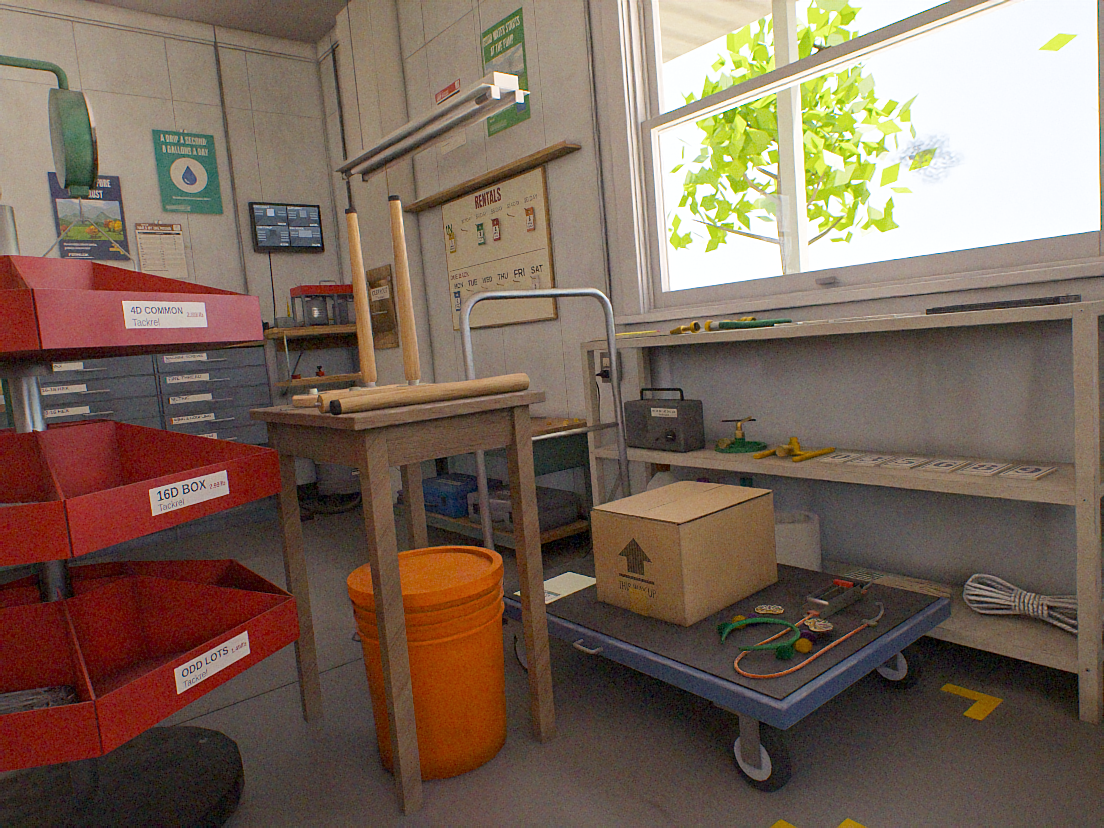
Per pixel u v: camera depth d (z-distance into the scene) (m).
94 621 1.249
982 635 1.548
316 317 3.919
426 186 3.585
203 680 1.171
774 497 2.250
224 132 4.018
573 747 1.473
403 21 3.550
